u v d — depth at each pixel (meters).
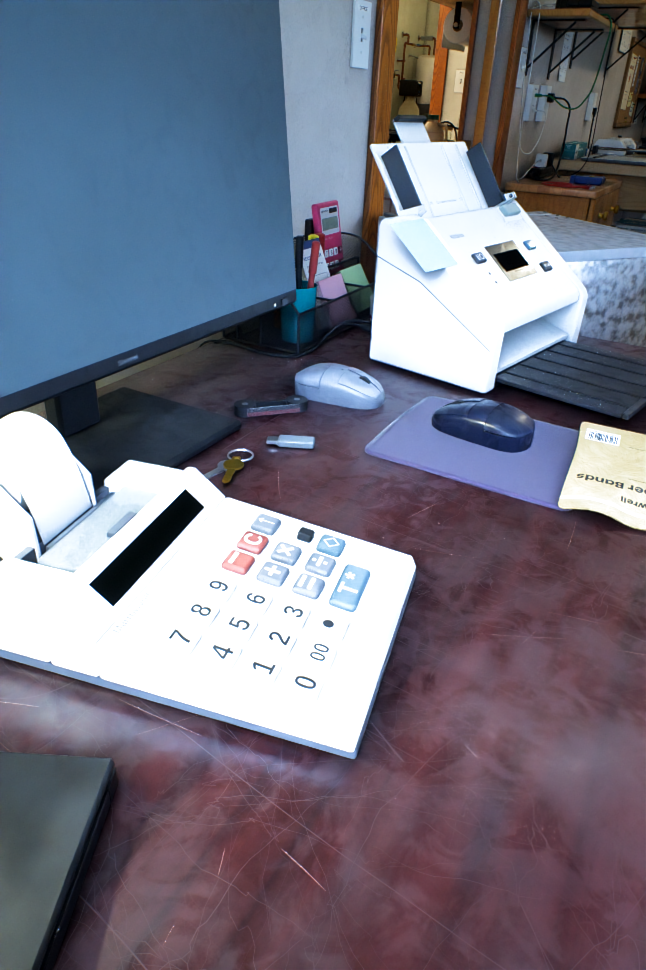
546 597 0.536
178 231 0.683
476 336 0.869
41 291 0.559
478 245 0.930
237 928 0.314
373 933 0.315
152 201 0.645
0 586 0.429
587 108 3.311
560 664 0.472
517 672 0.463
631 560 0.585
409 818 0.366
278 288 0.853
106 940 0.307
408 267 0.899
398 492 0.669
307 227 1.164
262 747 0.402
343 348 1.046
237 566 0.489
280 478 0.684
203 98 0.679
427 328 0.912
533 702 0.441
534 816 0.370
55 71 0.534
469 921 0.321
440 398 0.878
